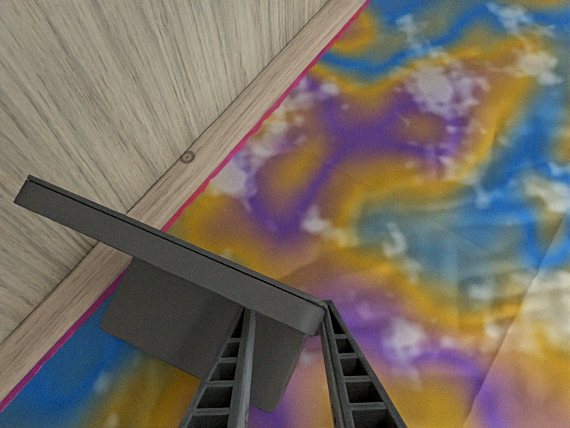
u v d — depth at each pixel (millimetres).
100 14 189
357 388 118
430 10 349
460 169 283
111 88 215
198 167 290
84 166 227
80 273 260
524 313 242
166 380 231
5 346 242
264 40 310
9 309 236
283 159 290
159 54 231
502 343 235
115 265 261
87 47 192
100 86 209
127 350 239
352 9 353
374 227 267
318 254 260
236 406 110
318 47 335
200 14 241
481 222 266
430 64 324
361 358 127
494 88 312
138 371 234
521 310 242
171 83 250
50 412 226
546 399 223
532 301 244
